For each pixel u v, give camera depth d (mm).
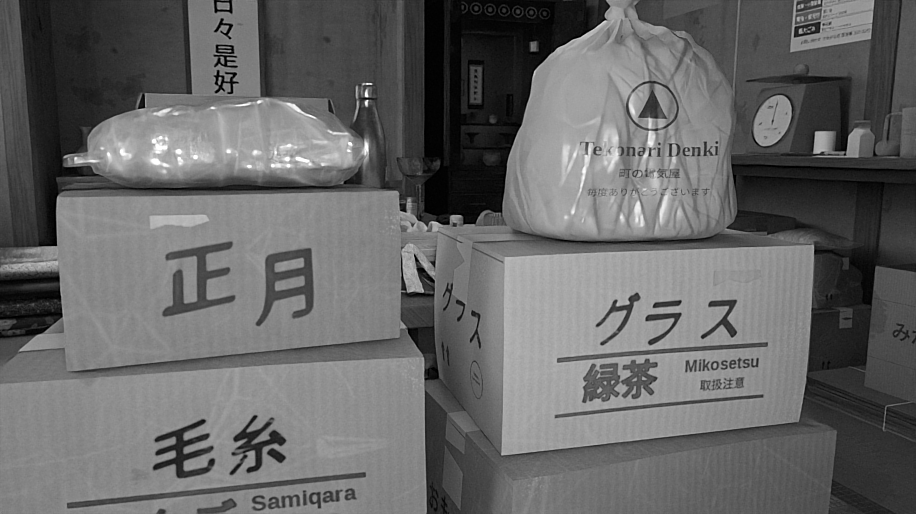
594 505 583
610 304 596
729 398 641
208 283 504
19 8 3120
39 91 3413
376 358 534
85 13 3775
